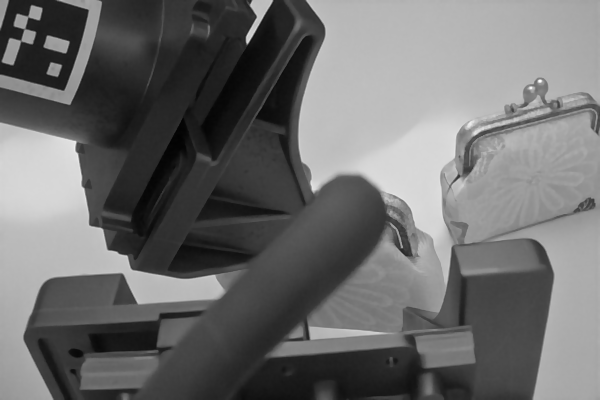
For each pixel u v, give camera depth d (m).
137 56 0.225
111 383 0.154
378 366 0.149
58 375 0.171
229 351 0.067
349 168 0.501
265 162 0.265
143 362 0.157
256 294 0.066
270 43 0.223
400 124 0.526
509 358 0.177
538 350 0.176
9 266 0.470
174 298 0.441
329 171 0.501
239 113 0.229
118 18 0.222
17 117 0.224
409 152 0.506
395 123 0.528
